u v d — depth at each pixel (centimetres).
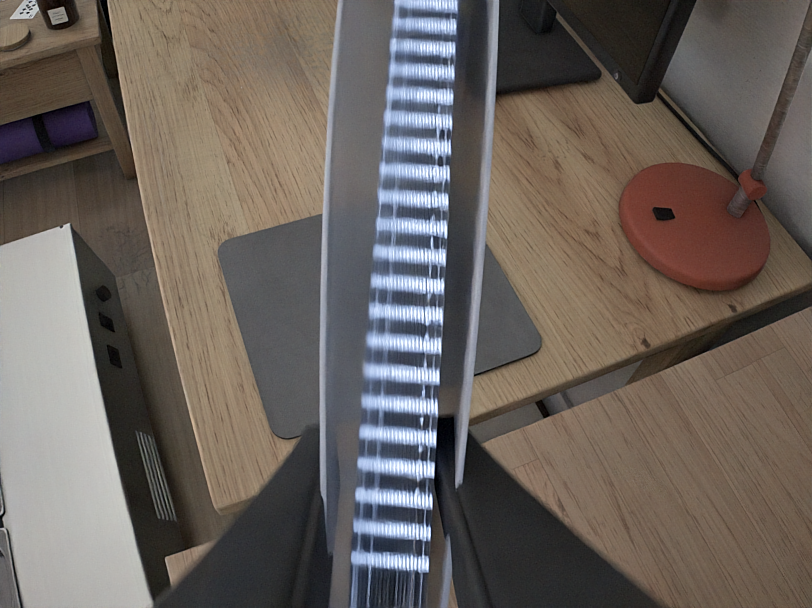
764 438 46.4
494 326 50.1
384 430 8.4
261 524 6.7
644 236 54.5
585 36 56.0
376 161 16.9
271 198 56.6
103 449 96.6
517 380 48.1
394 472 8.1
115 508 91.7
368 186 15.2
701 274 52.6
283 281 51.2
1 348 104.8
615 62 52.9
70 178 154.6
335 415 8.9
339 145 9.4
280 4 74.0
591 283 53.5
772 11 53.6
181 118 61.8
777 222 59.2
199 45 68.7
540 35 71.1
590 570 5.4
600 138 63.8
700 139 64.4
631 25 49.3
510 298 51.7
